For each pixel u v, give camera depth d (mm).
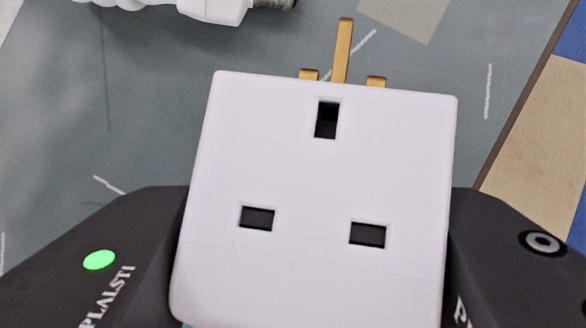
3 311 64
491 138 255
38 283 69
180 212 91
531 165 521
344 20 115
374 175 83
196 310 82
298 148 86
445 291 83
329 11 259
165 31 262
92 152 265
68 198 265
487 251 76
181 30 262
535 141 521
